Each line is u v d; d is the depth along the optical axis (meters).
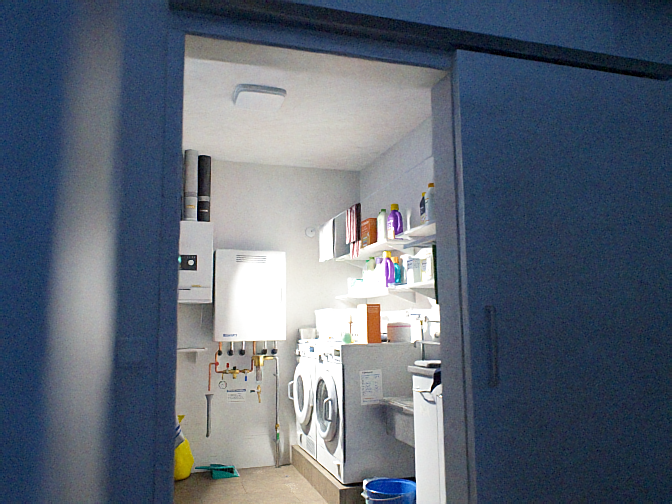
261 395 4.497
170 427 1.512
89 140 0.215
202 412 4.344
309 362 4.167
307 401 4.042
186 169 4.318
